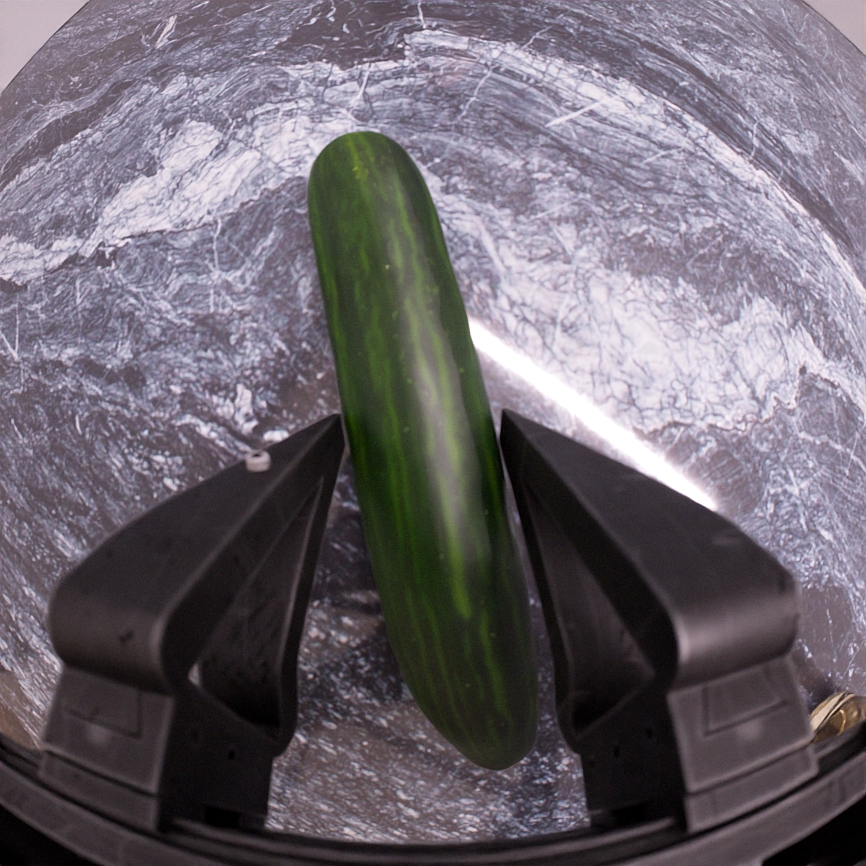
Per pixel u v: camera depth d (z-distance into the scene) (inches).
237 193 5.35
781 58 5.48
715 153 5.33
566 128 5.35
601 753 2.08
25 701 5.05
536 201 5.30
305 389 5.23
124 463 5.21
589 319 5.23
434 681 3.70
